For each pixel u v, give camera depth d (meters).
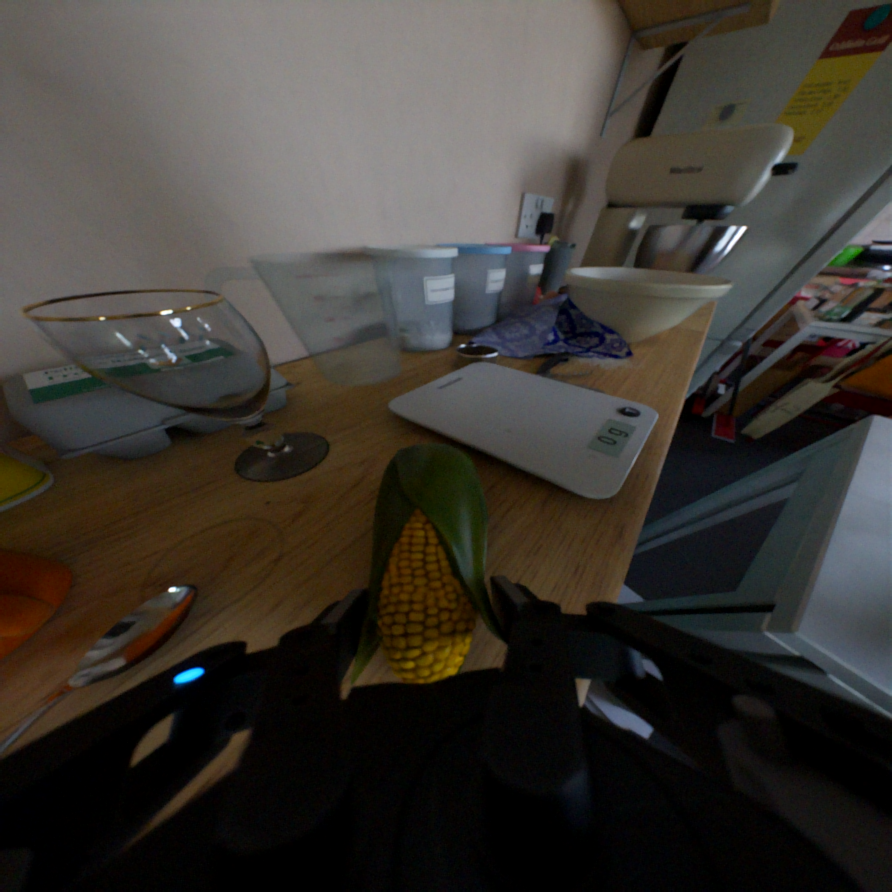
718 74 0.605
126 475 0.194
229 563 0.146
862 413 1.814
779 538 0.193
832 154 0.601
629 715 0.557
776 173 0.507
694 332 0.520
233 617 0.126
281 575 0.142
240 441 0.227
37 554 0.136
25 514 0.167
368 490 0.189
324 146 0.277
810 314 1.297
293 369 0.342
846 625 0.121
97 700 0.103
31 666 0.111
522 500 0.185
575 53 0.444
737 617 0.149
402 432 0.243
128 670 0.110
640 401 0.300
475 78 0.350
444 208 0.423
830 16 0.508
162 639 0.116
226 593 0.134
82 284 0.215
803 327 1.238
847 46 0.518
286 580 0.140
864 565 0.143
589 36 0.446
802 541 0.172
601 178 0.737
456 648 0.089
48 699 0.095
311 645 0.067
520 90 0.407
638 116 0.701
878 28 0.495
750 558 0.972
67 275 0.208
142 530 0.160
